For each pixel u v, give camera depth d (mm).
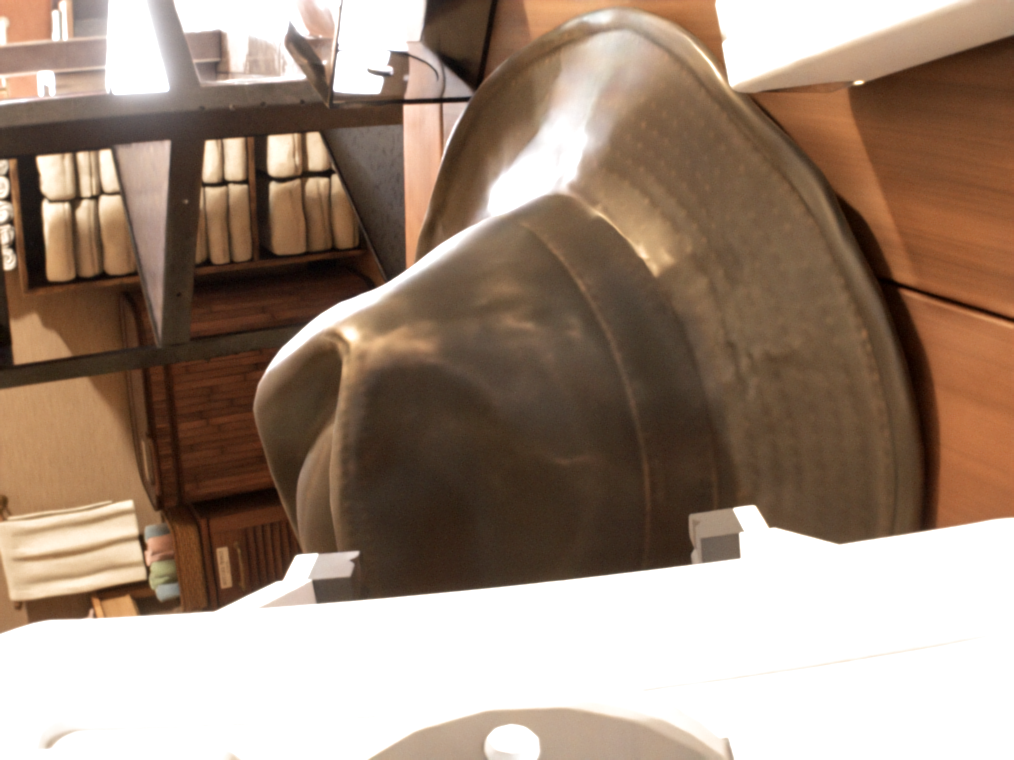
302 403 377
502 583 360
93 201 2419
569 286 352
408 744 120
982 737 119
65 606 2892
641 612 166
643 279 356
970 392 277
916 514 294
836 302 302
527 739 139
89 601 2925
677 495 347
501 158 474
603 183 378
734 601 166
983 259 267
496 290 348
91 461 2830
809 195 301
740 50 271
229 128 1524
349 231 2731
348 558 227
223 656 166
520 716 119
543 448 337
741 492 347
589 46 409
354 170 2234
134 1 1753
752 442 339
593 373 339
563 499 342
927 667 142
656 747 120
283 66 3265
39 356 2687
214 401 2599
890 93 286
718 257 339
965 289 274
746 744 126
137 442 2781
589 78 403
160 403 2529
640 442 341
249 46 3606
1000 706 124
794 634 153
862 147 299
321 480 370
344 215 2714
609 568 353
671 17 369
